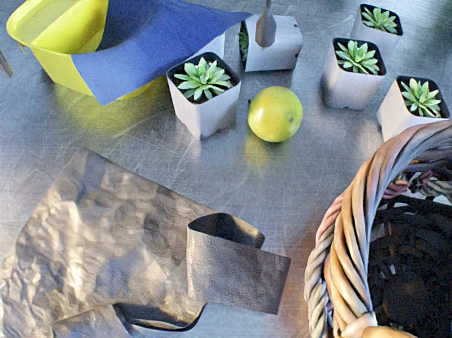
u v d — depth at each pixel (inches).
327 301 9.50
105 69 14.50
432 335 12.18
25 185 15.22
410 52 20.93
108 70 14.56
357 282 7.19
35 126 16.92
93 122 17.10
